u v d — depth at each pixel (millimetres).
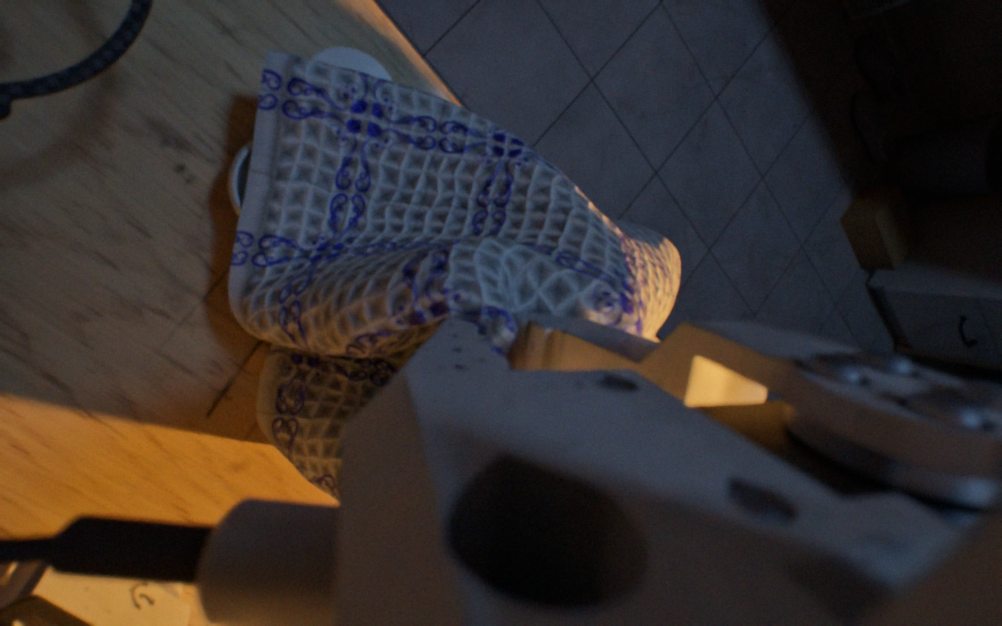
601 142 1259
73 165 156
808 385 50
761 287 1594
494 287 109
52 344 159
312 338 133
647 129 1318
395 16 1006
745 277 1556
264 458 191
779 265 1619
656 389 53
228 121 172
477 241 121
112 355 166
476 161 164
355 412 185
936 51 1735
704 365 68
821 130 1627
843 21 1607
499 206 158
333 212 164
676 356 70
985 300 1529
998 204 1691
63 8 150
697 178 1416
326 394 187
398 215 164
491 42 1100
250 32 172
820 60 1582
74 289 160
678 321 1454
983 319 1591
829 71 1607
